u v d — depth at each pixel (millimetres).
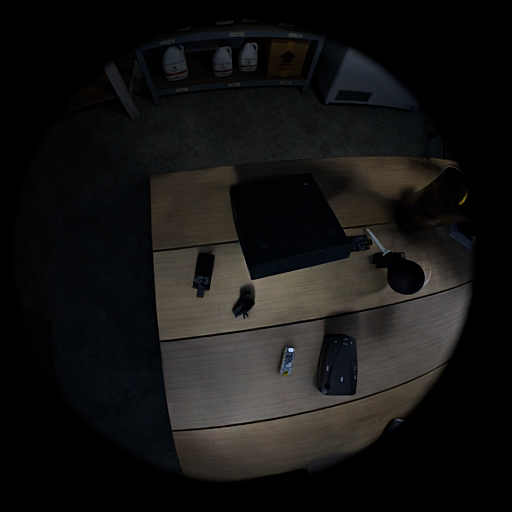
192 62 1380
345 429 312
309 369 331
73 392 1056
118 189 1311
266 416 314
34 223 1247
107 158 1353
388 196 397
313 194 309
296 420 314
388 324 349
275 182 324
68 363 1091
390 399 323
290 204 301
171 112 1441
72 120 1417
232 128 1426
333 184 396
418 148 1476
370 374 331
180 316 340
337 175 400
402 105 1443
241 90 1502
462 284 372
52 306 1151
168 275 352
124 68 1265
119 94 1186
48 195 1289
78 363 1096
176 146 1384
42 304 1149
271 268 269
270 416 314
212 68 1370
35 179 1311
